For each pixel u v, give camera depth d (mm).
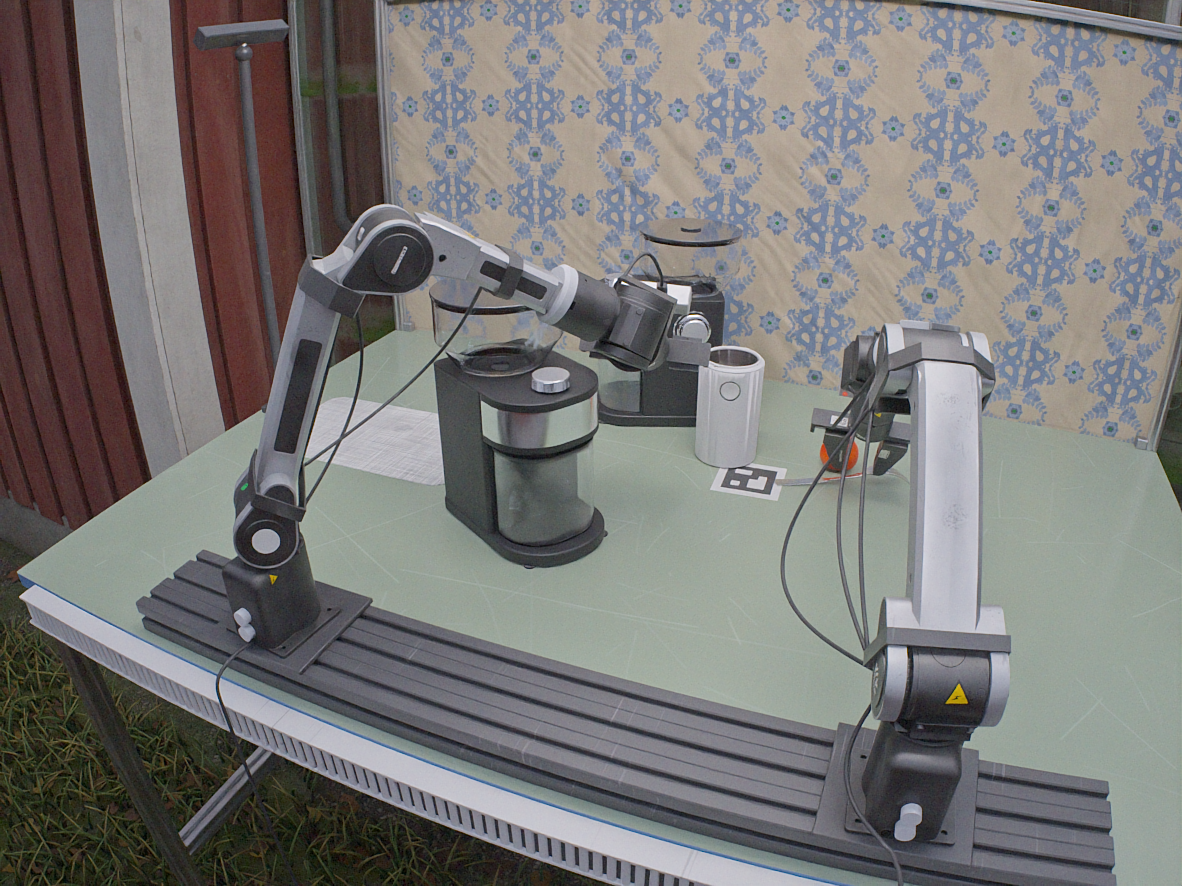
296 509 728
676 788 646
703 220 1299
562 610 917
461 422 989
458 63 1436
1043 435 1301
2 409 2049
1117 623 865
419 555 1007
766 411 1374
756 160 1327
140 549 1001
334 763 739
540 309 762
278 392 699
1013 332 1285
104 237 1499
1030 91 1110
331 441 1273
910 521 622
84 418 1843
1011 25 1077
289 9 1674
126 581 938
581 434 947
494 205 1539
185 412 1672
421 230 665
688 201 1401
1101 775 669
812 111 1257
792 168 1311
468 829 696
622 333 795
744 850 633
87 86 1349
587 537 1011
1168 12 1049
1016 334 1284
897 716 553
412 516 1086
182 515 1078
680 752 682
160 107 1422
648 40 1299
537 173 1479
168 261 1544
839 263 1351
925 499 599
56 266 1649
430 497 1129
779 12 1203
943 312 1318
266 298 1285
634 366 832
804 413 1368
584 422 944
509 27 1372
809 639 869
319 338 691
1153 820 613
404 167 1573
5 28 1413
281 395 699
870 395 723
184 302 1609
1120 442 1279
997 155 1175
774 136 1298
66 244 1598
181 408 1659
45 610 879
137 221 1445
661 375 1281
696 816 648
